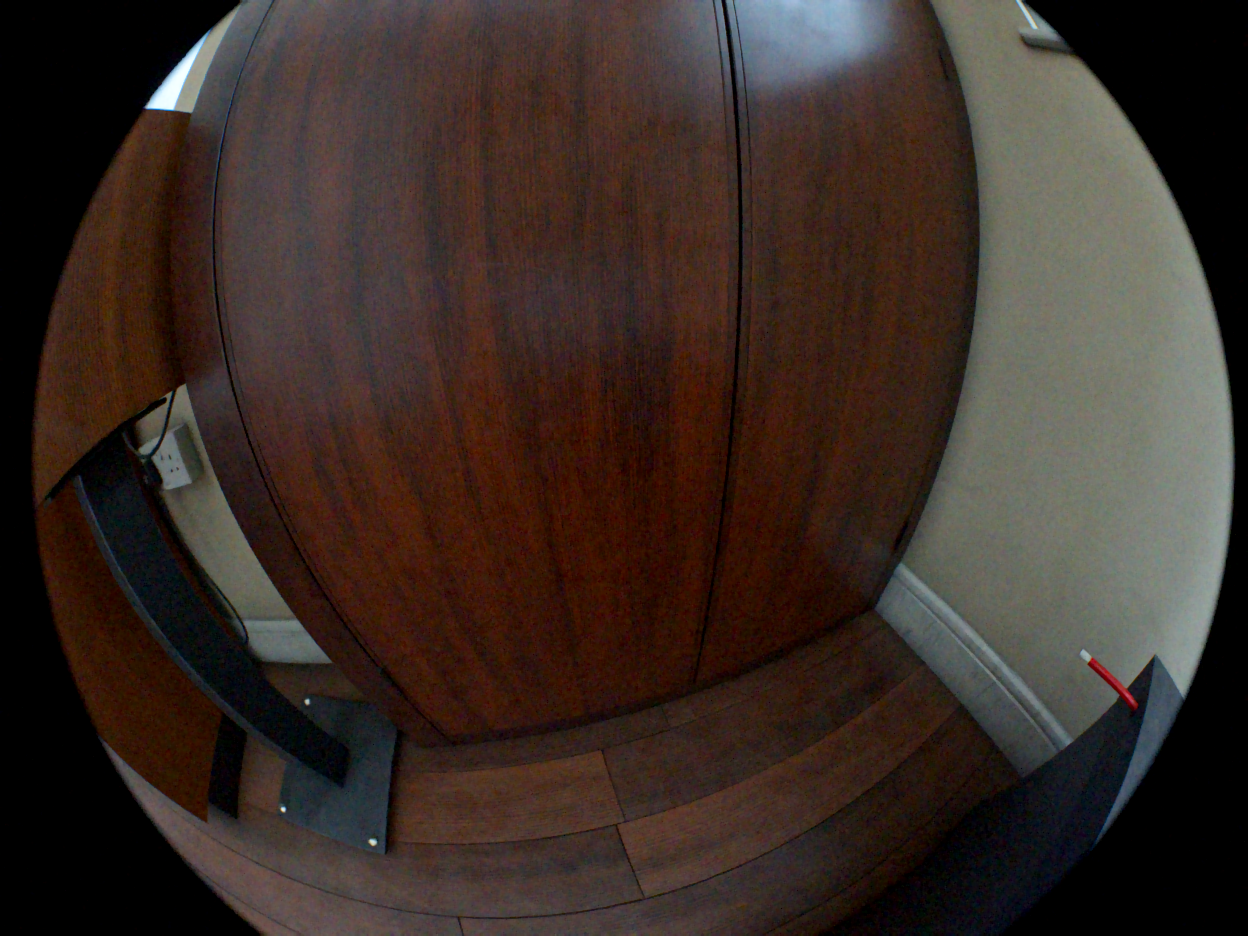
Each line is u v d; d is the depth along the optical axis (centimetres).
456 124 14.9
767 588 44.8
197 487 31.0
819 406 33.7
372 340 19.6
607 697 46.0
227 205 10.0
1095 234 11.7
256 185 10.7
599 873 27.3
